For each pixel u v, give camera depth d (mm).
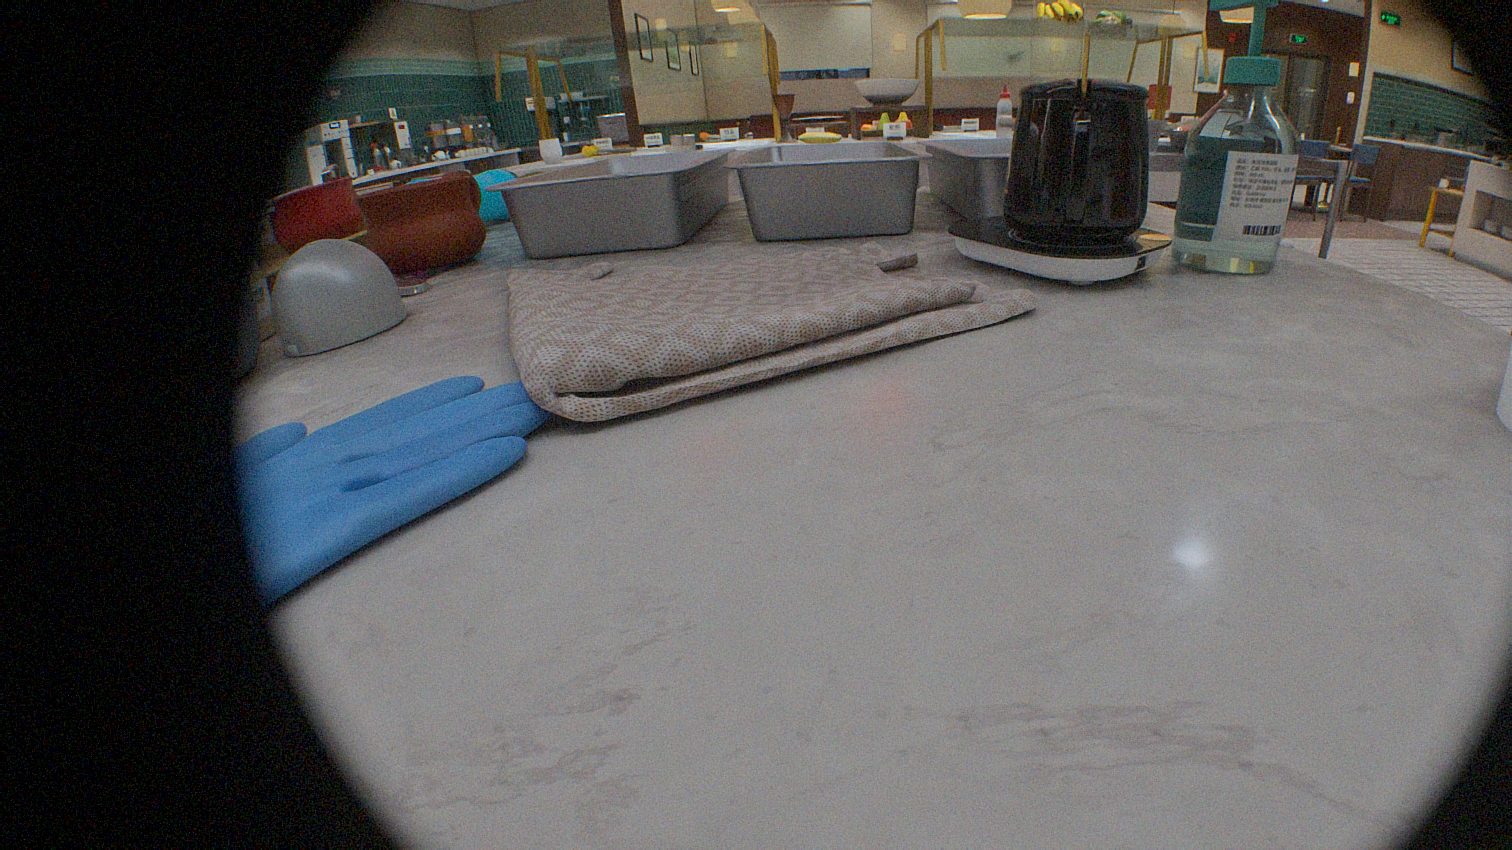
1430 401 205
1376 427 189
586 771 93
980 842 83
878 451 185
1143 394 217
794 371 244
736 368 234
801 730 101
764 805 89
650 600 130
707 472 177
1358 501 153
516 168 2065
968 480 169
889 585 133
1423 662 104
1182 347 258
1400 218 6018
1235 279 359
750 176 460
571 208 453
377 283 313
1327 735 93
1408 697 97
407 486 153
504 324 318
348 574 134
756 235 492
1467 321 291
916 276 367
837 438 193
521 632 120
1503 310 3183
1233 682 106
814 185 470
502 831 82
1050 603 127
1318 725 95
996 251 369
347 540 137
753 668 113
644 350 213
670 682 110
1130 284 350
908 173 475
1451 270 4052
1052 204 334
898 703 106
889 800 89
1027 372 237
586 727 100
